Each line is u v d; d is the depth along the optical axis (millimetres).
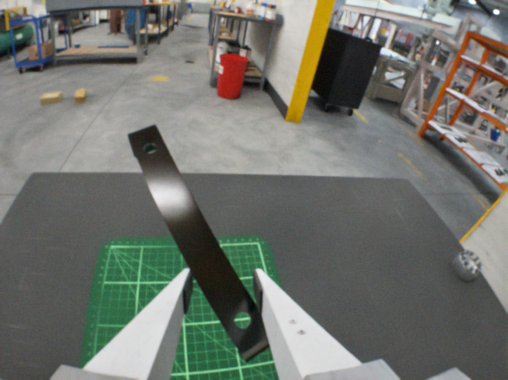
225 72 2415
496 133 3827
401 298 291
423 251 368
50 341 170
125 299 227
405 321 264
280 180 443
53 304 199
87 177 352
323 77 2814
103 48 3132
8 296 183
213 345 213
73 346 176
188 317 229
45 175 333
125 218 311
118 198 335
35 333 169
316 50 1972
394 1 18953
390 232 390
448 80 2542
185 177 400
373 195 464
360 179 500
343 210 412
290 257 318
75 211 298
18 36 3201
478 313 279
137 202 337
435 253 369
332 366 64
